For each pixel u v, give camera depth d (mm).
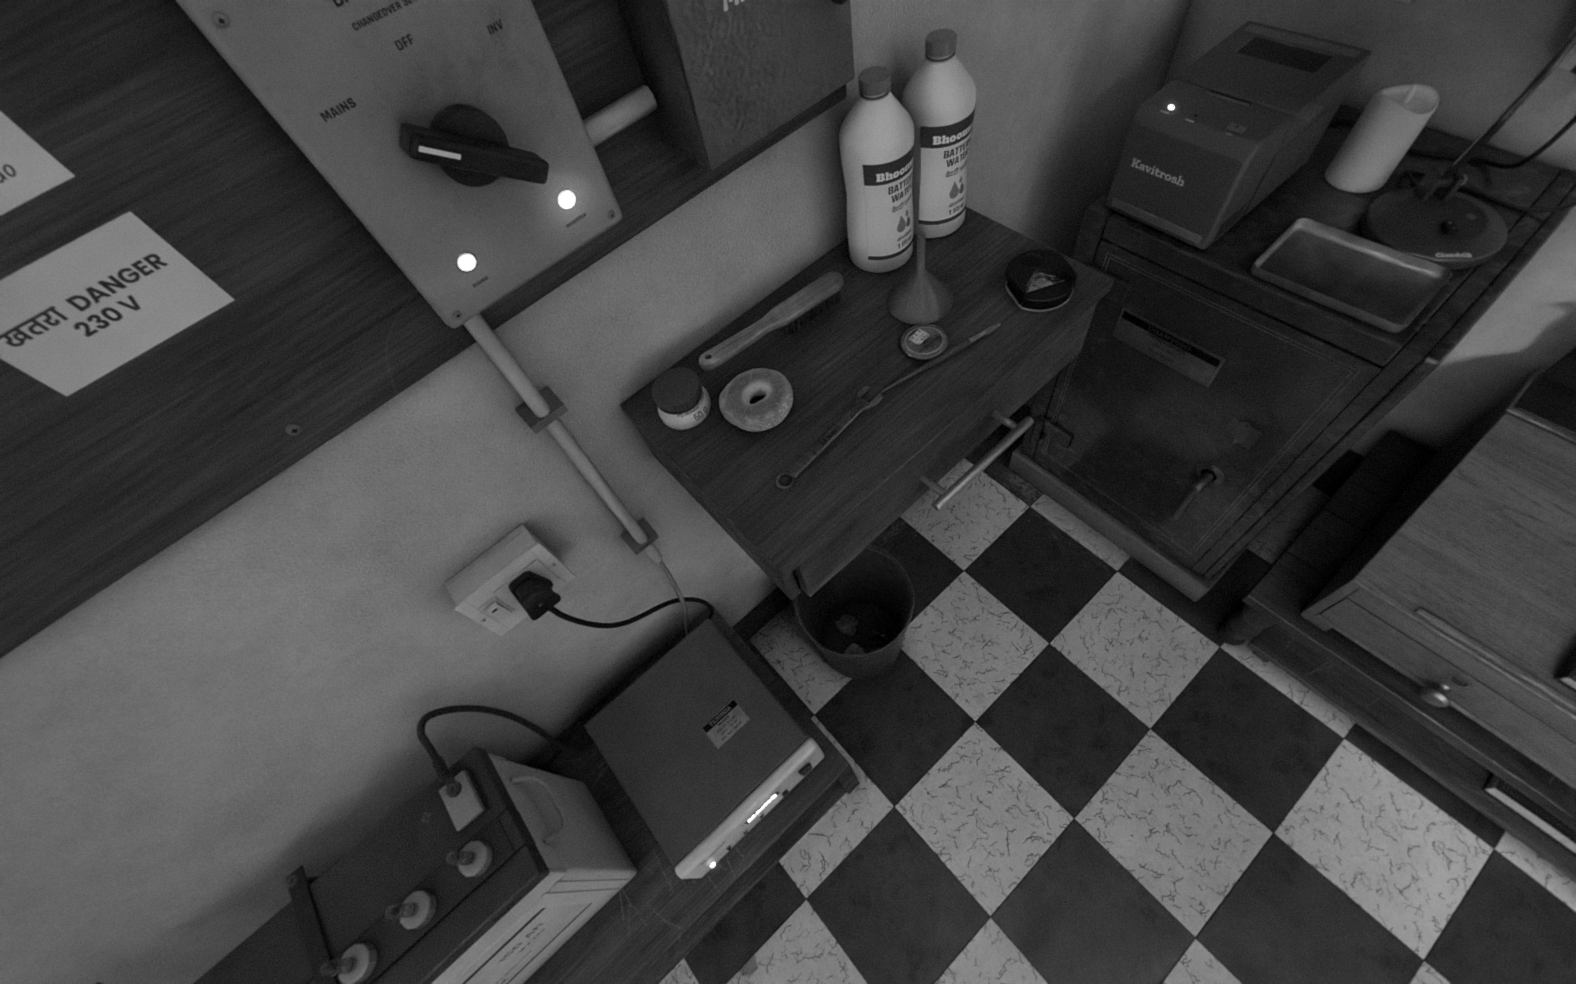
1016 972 1171
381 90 384
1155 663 1403
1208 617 1434
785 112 592
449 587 796
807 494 701
